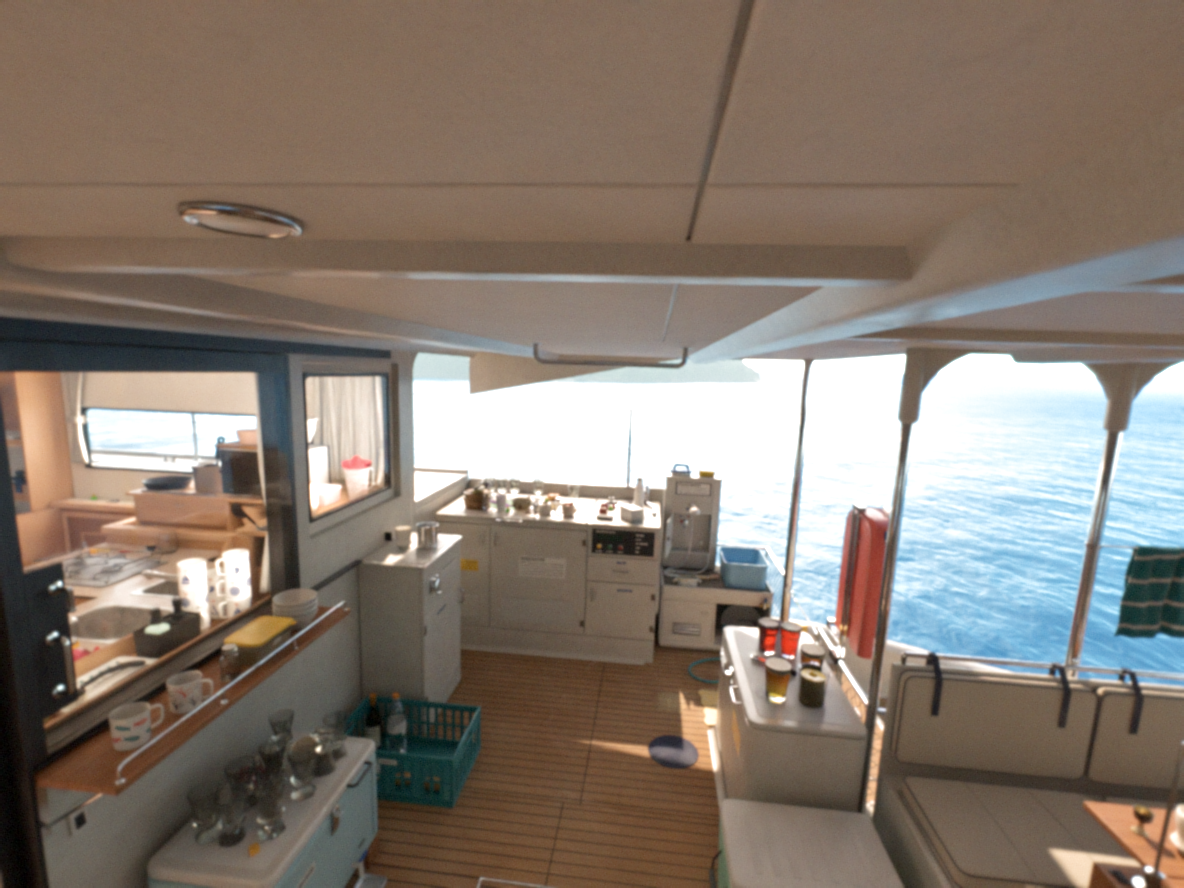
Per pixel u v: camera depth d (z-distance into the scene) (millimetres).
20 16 208
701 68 227
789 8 188
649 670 3675
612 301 987
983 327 1208
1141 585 2040
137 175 387
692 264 546
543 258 558
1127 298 759
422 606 2839
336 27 208
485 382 4396
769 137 290
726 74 242
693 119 273
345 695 2798
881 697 4364
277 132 306
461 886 2101
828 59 218
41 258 622
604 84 242
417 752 2802
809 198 386
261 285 938
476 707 2814
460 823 2391
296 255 585
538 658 3778
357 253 576
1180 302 777
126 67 242
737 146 303
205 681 1612
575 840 2325
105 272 672
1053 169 319
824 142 294
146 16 205
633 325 1471
